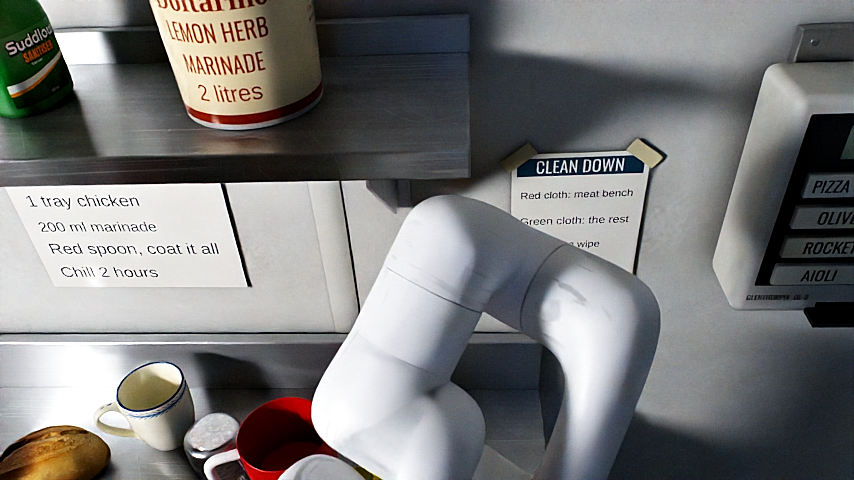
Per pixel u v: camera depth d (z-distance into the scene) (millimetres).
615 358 462
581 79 725
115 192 845
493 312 528
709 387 1018
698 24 682
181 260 909
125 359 1011
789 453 1107
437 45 690
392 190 754
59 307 986
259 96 562
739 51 697
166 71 695
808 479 1149
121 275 933
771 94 666
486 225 453
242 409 1004
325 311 962
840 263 718
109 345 993
